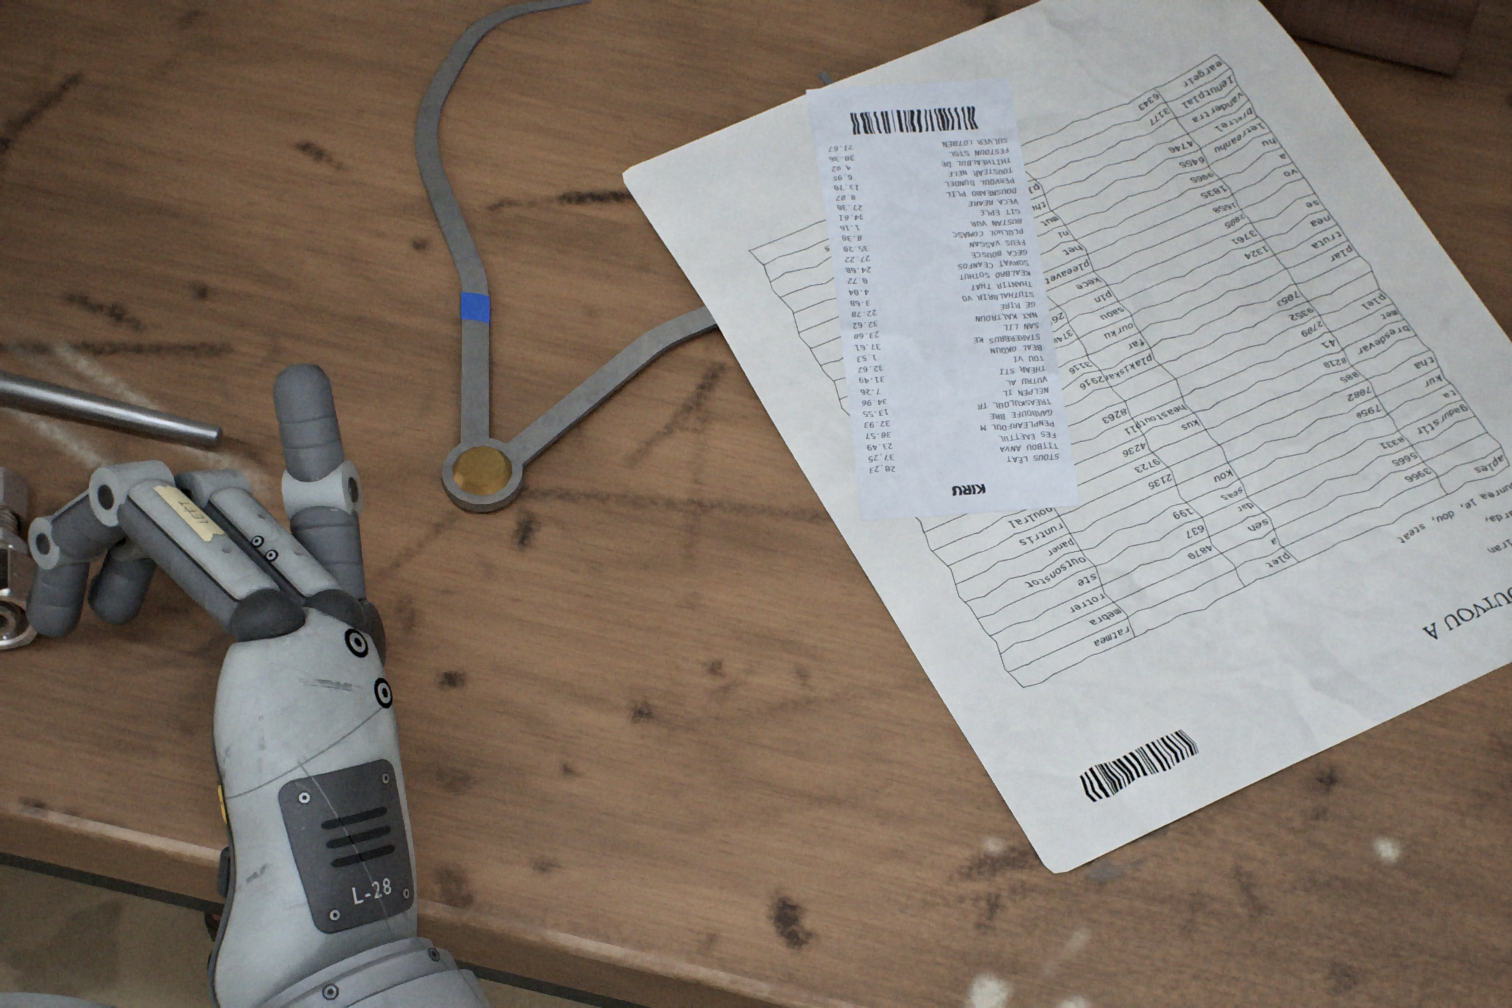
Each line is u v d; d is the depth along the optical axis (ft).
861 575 2.948
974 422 3.027
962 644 2.914
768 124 3.189
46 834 2.818
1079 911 2.792
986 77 3.233
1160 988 2.760
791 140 3.178
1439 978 2.776
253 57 3.206
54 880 5.753
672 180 3.151
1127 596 2.946
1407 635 2.939
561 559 2.942
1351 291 3.122
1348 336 3.097
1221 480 3.011
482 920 2.766
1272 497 3.005
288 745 2.485
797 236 3.112
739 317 3.060
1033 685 2.895
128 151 3.144
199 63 3.200
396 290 3.079
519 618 2.910
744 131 3.184
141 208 3.112
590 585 2.930
